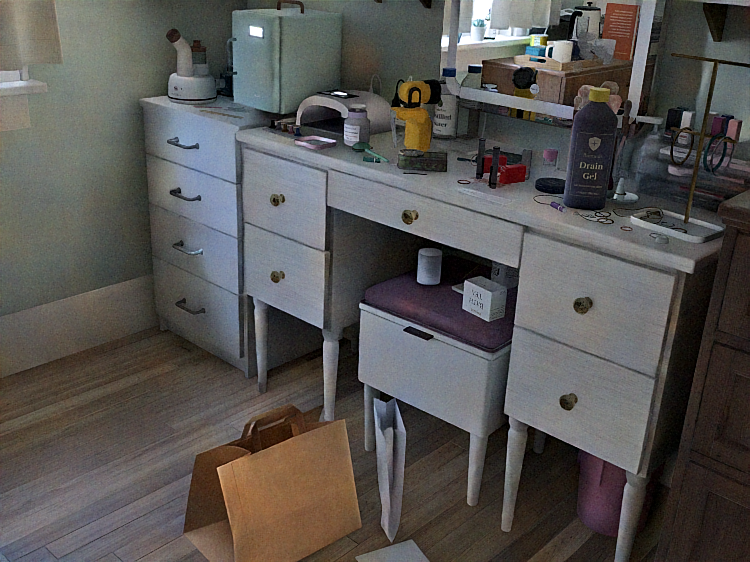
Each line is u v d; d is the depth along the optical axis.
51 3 2.084
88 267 2.535
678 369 1.537
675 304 1.450
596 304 1.533
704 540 1.506
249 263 2.220
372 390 2.075
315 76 2.337
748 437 1.399
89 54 2.341
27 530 1.817
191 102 2.392
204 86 2.394
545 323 1.621
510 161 1.899
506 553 1.817
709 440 1.443
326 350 2.135
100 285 2.584
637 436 1.545
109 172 2.494
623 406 1.549
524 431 1.781
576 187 1.604
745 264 1.324
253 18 2.232
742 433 1.403
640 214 1.576
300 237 2.052
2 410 2.255
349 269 2.077
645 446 1.556
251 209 2.156
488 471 2.096
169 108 2.358
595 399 1.587
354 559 1.779
